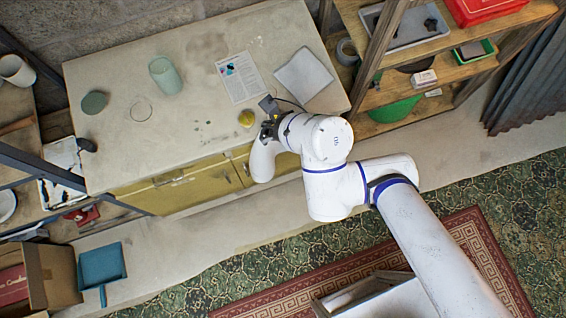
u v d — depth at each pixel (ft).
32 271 4.729
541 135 6.563
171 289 5.814
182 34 4.143
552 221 6.099
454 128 6.607
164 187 4.445
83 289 5.783
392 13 2.905
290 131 2.601
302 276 5.850
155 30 4.112
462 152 6.476
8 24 3.359
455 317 1.589
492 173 6.341
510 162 6.417
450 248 1.847
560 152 6.446
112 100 3.911
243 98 3.906
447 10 3.992
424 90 5.046
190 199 5.418
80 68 4.024
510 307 5.701
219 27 4.167
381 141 6.540
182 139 3.781
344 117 5.135
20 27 3.438
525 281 5.827
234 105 3.888
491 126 6.433
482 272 5.855
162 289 5.836
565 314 5.681
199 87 3.951
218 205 6.219
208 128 3.815
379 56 3.532
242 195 6.269
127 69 4.017
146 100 3.909
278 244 6.010
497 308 1.534
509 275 5.839
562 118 6.657
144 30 4.052
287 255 5.960
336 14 5.034
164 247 6.024
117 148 3.755
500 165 6.405
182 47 4.094
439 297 1.703
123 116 3.857
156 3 3.752
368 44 3.871
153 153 3.739
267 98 2.863
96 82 3.973
